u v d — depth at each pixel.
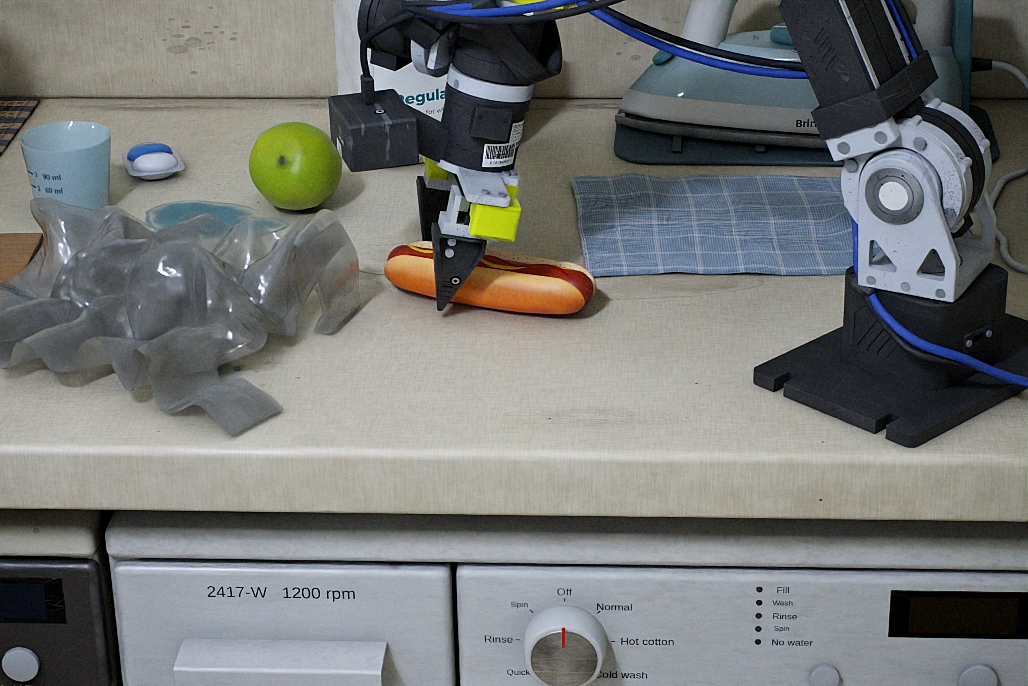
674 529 1.430
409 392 1.452
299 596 1.454
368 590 1.449
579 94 1.941
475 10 1.455
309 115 1.922
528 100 1.531
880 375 1.439
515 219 1.485
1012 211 1.700
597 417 1.416
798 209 1.709
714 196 1.737
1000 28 1.894
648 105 1.842
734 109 1.816
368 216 1.719
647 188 1.745
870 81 1.373
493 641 1.458
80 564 1.457
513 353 1.500
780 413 1.416
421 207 1.599
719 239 1.662
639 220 1.698
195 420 1.424
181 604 1.462
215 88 1.960
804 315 1.544
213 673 1.442
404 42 1.529
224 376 1.479
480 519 1.447
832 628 1.439
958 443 1.375
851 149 1.389
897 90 1.381
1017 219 1.686
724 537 1.422
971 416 1.403
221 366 1.492
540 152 1.832
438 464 1.383
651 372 1.471
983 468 1.361
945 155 1.371
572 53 1.926
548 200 1.740
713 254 1.638
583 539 1.427
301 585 1.450
